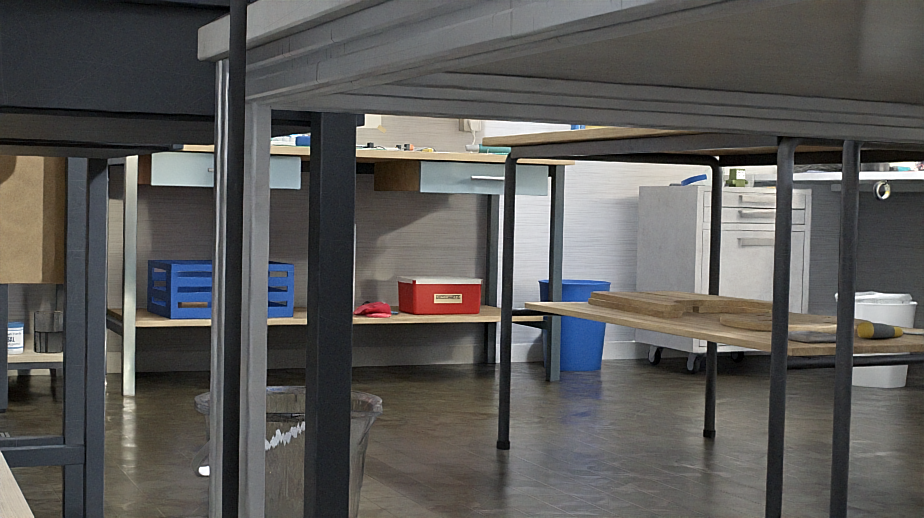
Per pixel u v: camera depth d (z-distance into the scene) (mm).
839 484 2167
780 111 1066
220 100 895
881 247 5661
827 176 4907
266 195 891
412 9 588
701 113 1036
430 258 5027
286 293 4350
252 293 891
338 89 745
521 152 3229
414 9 586
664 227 5001
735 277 4886
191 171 4069
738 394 4404
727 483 2961
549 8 473
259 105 887
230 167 555
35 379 4358
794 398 4337
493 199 5056
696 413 3973
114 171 4551
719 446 3425
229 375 558
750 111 1055
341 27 673
